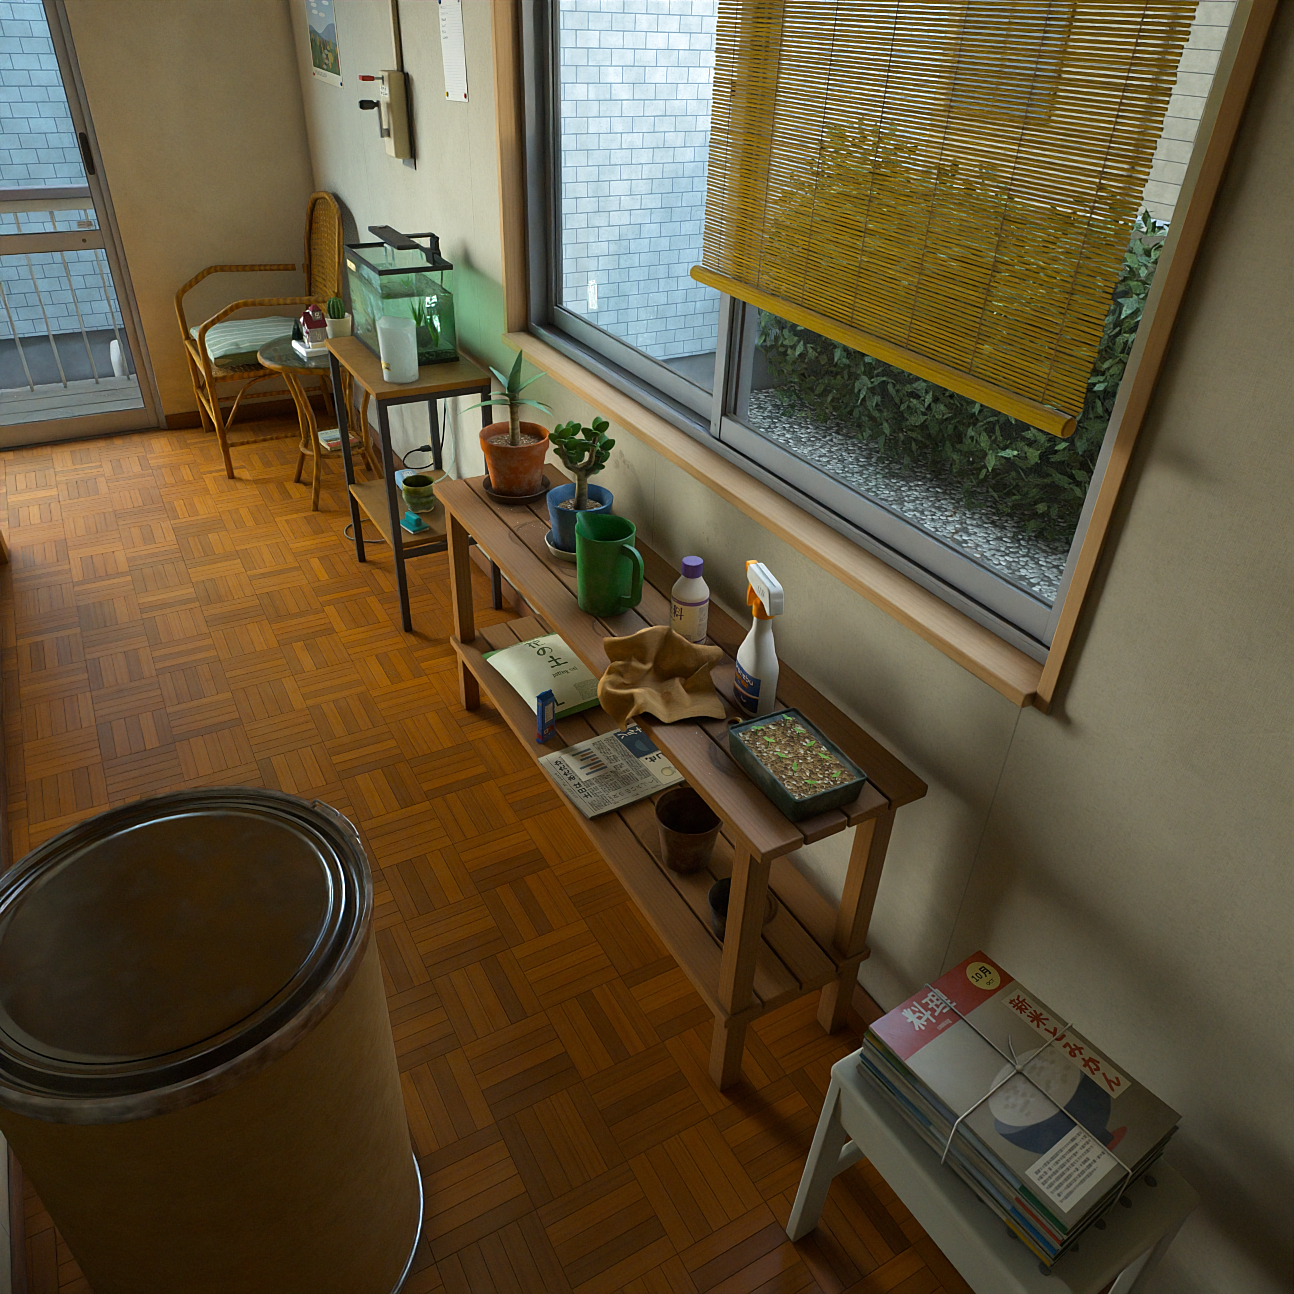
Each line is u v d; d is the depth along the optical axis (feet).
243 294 12.361
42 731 7.568
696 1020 5.636
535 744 6.626
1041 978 4.342
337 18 9.707
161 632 8.773
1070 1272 3.377
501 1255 4.549
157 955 3.296
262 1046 3.022
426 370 8.179
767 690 4.806
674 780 6.339
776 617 5.484
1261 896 3.316
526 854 6.674
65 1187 3.174
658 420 6.305
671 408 6.347
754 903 4.503
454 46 7.390
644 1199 4.785
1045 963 4.297
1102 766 3.764
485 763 7.446
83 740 7.497
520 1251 4.567
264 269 12.105
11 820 6.763
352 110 10.017
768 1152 5.004
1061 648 3.768
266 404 13.140
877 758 4.676
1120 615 3.529
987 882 4.497
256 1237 3.467
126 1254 3.369
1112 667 3.614
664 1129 5.086
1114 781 3.732
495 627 7.828
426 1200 4.743
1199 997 3.636
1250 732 3.207
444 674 8.394
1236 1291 3.821
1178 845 3.553
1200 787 3.417
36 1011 3.101
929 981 5.070
